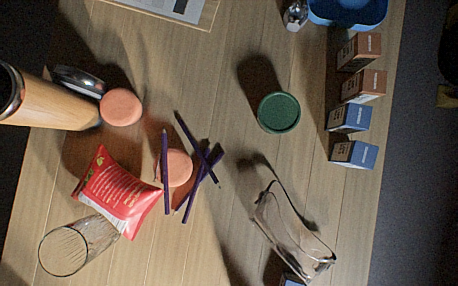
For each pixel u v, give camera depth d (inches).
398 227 48.68
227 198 15.45
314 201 15.46
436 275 48.14
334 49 16.05
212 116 15.76
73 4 16.18
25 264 15.18
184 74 15.96
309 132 15.72
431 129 49.87
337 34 16.11
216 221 15.36
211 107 15.80
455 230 48.67
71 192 15.45
